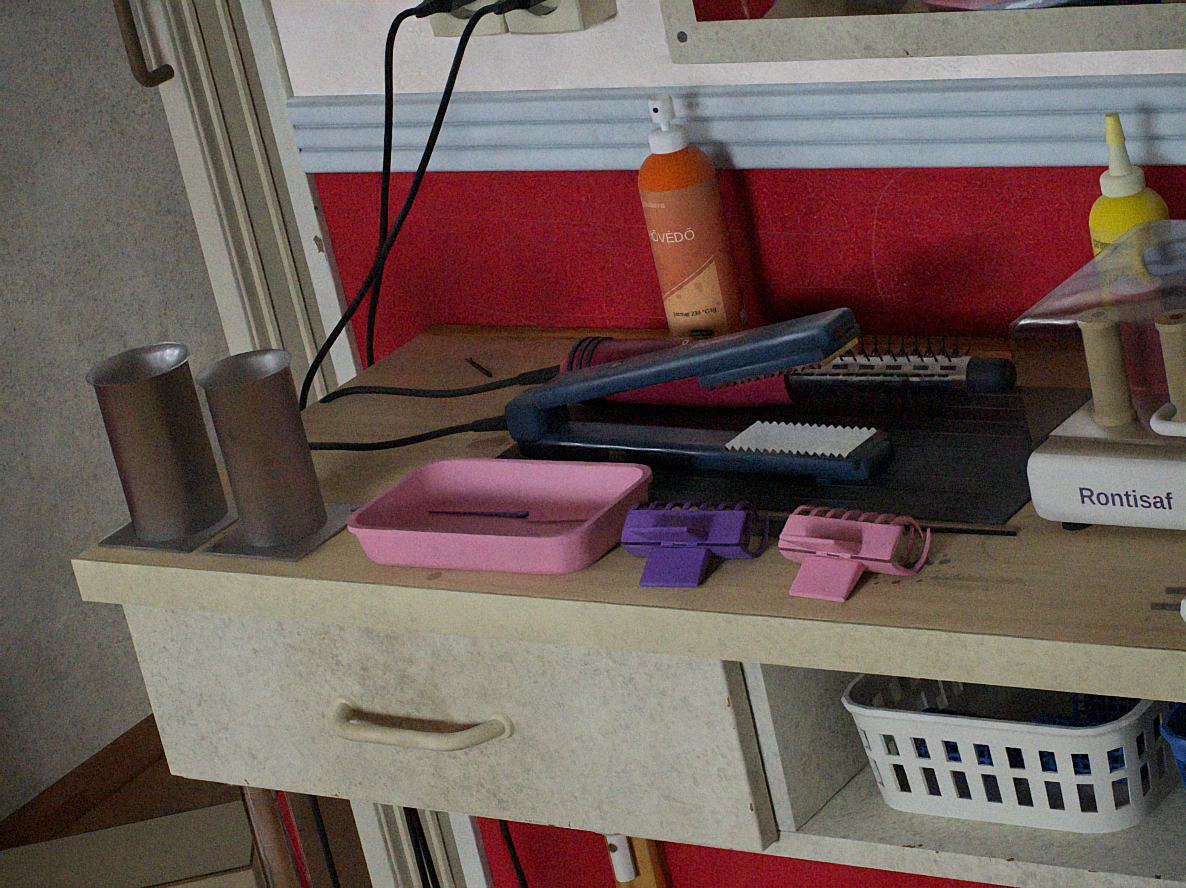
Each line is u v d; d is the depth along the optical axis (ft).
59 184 12.240
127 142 12.509
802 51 7.192
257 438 6.988
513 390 7.678
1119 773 6.267
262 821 7.570
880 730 6.494
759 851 6.567
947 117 7.152
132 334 12.573
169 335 12.731
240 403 6.960
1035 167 7.114
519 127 7.805
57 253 12.247
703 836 6.633
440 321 8.239
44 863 10.957
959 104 7.108
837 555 6.291
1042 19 6.835
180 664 7.294
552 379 7.146
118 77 12.458
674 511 6.533
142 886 10.656
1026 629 5.965
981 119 7.099
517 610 6.605
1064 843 6.323
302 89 8.177
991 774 6.395
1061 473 6.231
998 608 6.069
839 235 7.468
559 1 7.527
